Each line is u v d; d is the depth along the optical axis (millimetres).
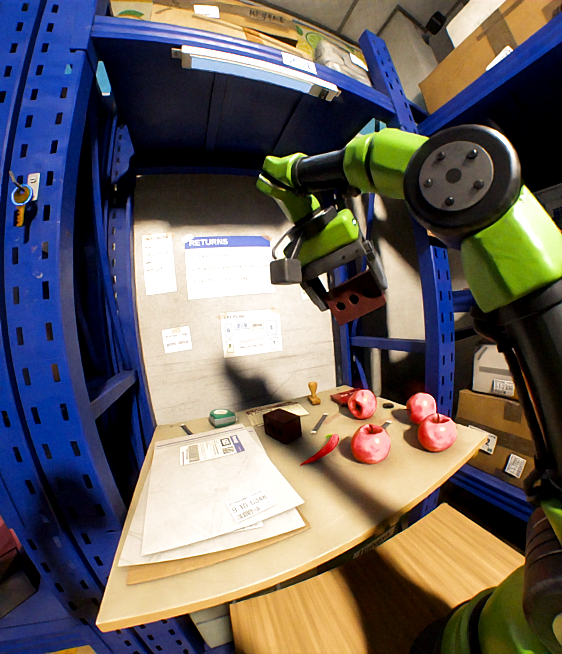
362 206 928
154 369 659
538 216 66
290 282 208
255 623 211
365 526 221
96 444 238
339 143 582
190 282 688
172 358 679
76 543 209
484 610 92
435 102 433
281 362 812
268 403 801
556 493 68
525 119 346
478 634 85
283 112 451
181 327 684
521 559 202
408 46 727
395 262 1010
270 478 325
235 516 245
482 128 68
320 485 314
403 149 106
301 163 189
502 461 418
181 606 137
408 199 109
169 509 255
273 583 171
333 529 226
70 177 204
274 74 287
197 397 711
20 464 179
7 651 139
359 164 136
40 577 250
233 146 567
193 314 698
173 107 382
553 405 70
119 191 526
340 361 905
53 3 135
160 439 500
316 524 238
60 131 177
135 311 558
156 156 520
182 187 656
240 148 581
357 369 852
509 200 70
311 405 658
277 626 205
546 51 172
